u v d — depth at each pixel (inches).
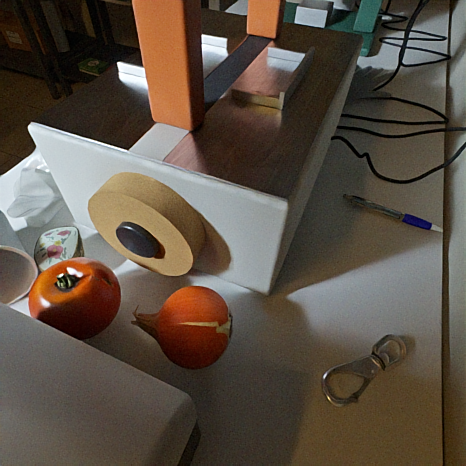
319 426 12.08
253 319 14.73
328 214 18.95
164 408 7.08
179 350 11.42
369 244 17.59
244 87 15.18
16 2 73.13
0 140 77.99
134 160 11.93
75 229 15.93
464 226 17.13
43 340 8.08
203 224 12.95
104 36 98.96
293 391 12.83
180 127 12.77
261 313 14.92
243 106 14.09
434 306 15.31
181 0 9.38
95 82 15.23
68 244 15.05
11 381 6.81
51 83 87.02
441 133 24.48
